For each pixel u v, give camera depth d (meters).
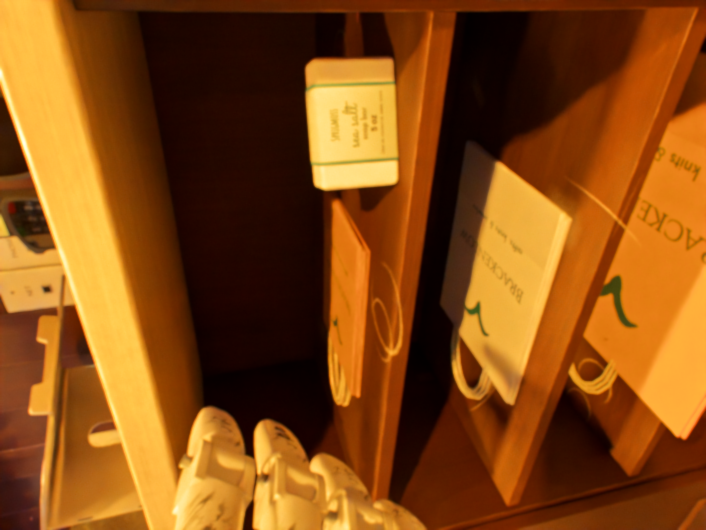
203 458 0.117
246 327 0.816
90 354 0.794
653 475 0.732
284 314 0.822
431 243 0.820
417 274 0.414
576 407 0.819
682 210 0.584
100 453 0.701
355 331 0.537
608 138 0.434
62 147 0.252
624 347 0.693
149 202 0.441
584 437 0.779
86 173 0.262
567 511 0.693
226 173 0.665
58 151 0.252
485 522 0.678
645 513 0.751
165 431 0.381
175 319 0.536
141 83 0.495
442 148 0.729
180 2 0.261
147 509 0.424
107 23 0.343
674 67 0.369
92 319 0.310
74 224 0.275
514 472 0.653
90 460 0.695
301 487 0.129
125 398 0.351
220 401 0.809
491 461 0.710
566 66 0.474
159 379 0.375
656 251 0.624
